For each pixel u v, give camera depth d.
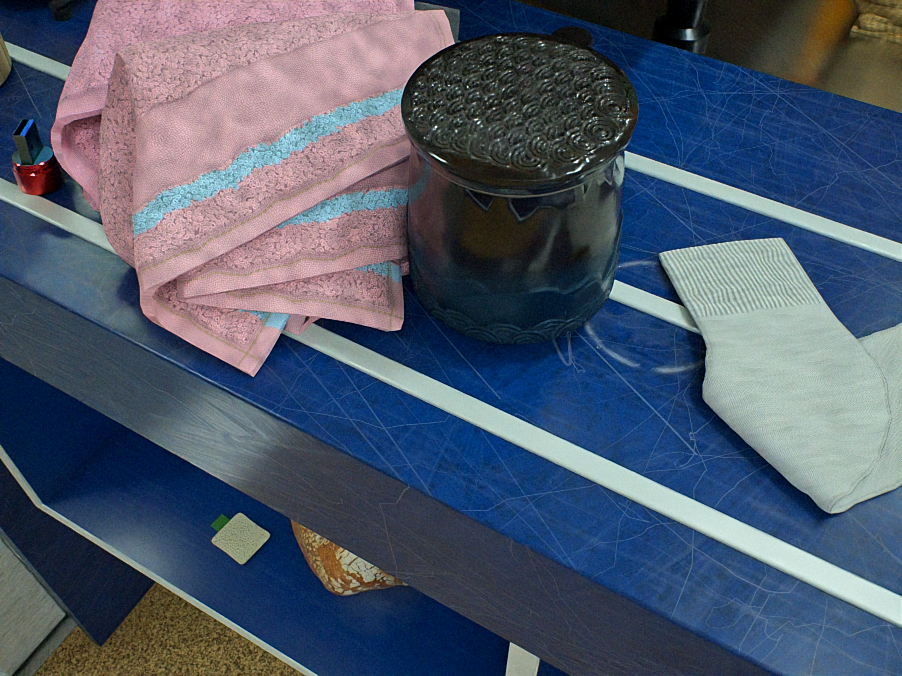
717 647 0.294
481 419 0.349
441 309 0.363
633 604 0.304
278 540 0.857
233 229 0.347
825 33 0.574
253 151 0.351
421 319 0.386
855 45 0.564
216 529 0.863
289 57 0.359
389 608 0.813
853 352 0.367
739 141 0.468
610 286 0.372
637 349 0.375
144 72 0.337
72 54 0.522
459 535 0.340
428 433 0.347
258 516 0.874
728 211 0.432
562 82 0.321
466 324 0.359
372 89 0.376
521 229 0.314
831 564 0.309
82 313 0.389
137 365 0.394
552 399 0.358
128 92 0.358
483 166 0.296
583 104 0.312
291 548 0.852
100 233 0.419
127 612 1.245
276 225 0.355
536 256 0.323
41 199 0.435
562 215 0.313
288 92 0.355
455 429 0.348
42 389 0.819
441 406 0.354
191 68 0.341
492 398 0.358
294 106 0.355
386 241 0.369
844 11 0.591
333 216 0.361
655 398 0.358
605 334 0.380
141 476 0.904
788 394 0.346
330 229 0.360
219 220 0.346
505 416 0.350
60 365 0.450
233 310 0.366
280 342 0.378
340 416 0.352
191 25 0.387
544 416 0.352
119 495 0.890
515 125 0.307
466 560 0.353
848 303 0.392
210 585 0.827
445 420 0.351
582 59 0.331
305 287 0.362
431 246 0.341
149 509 0.879
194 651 1.216
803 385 0.352
